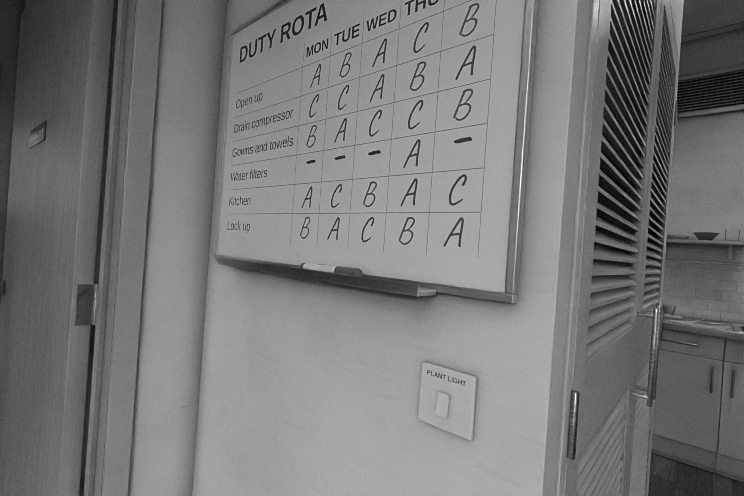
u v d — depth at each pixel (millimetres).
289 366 789
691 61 3039
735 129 2854
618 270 774
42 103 1257
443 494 549
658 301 1427
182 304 992
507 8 505
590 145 531
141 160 892
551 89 478
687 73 3052
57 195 1070
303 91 778
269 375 832
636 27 778
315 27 762
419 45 595
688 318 2908
